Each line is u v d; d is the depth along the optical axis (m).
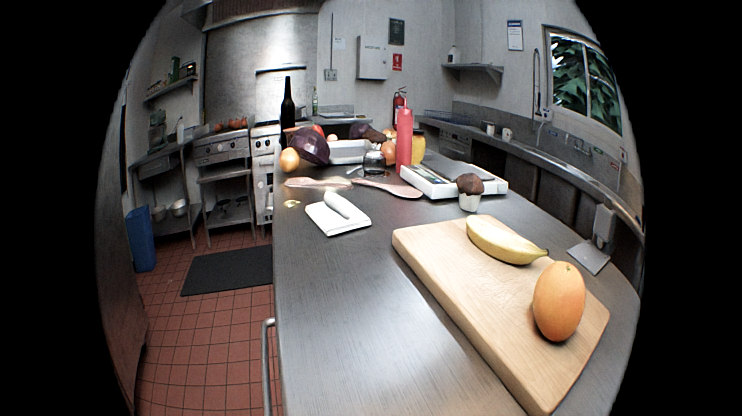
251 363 1.372
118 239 0.869
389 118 3.416
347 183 0.766
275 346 1.506
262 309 1.767
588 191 1.255
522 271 0.366
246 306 1.774
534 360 0.225
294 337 0.291
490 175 0.740
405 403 0.228
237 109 2.705
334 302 0.346
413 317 0.327
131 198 1.871
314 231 0.512
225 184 2.943
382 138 1.070
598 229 0.455
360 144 1.258
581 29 1.185
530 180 1.890
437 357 0.273
